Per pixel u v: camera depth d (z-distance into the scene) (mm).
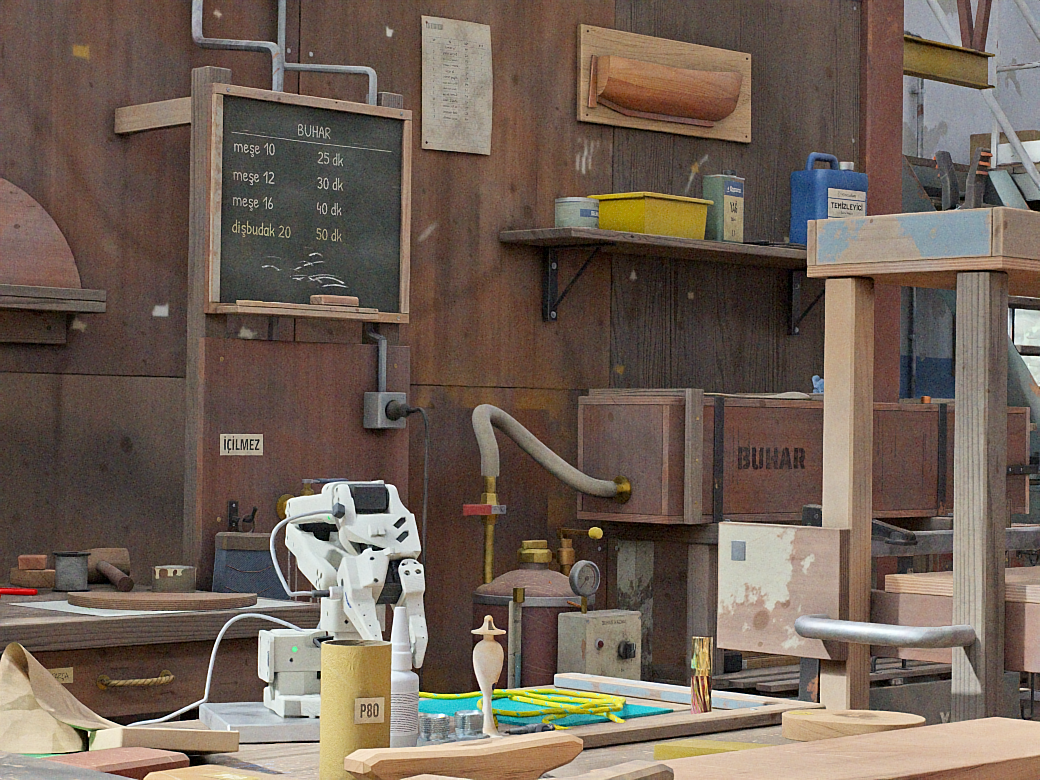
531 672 4537
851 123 6138
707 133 5699
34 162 4361
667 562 5618
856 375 2420
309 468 4383
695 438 4814
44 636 3485
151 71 4550
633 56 5510
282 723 1932
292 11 4801
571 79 5386
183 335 4604
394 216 4540
